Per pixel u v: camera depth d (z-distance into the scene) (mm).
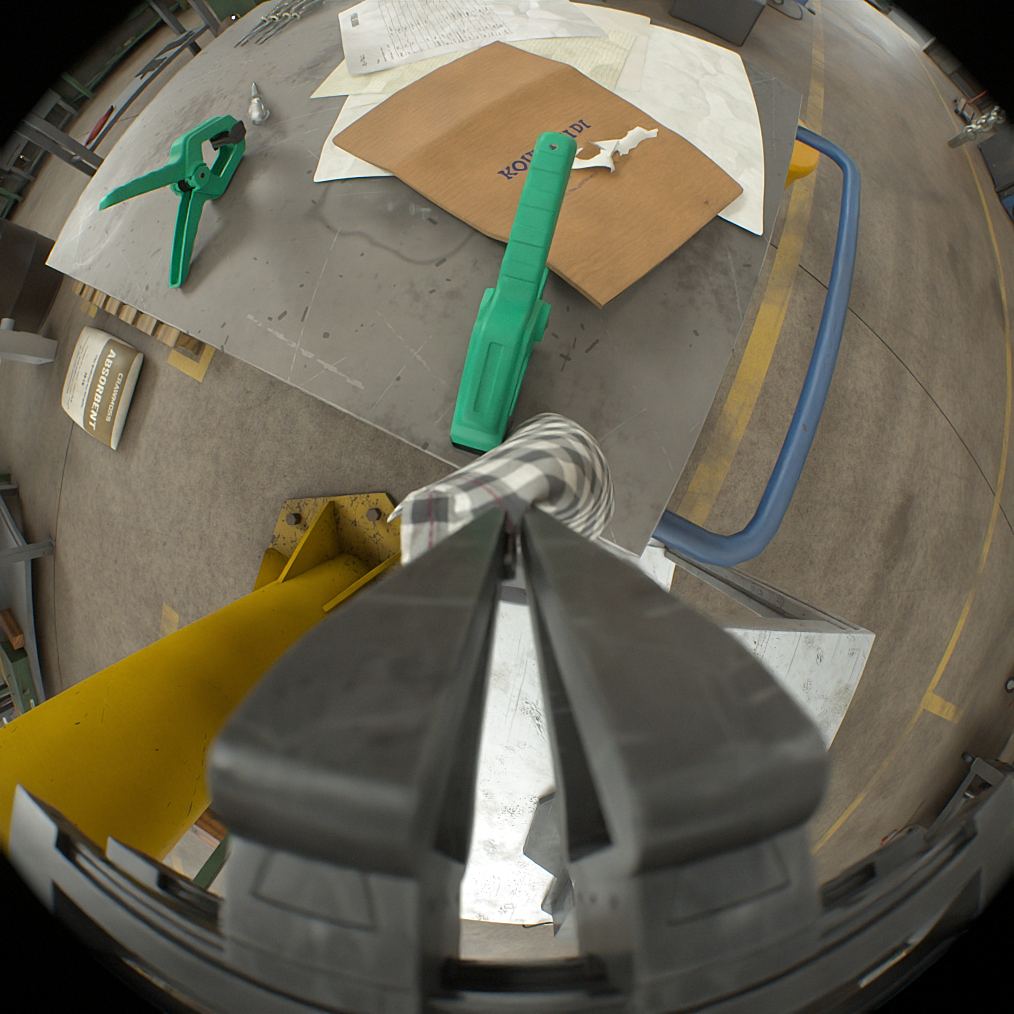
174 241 232
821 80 916
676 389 271
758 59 923
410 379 269
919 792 1238
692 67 241
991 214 935
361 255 261
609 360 269
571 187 251
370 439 1063
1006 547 1117
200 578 1090
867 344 1045
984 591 1131
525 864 339
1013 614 1157
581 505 135
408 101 243
